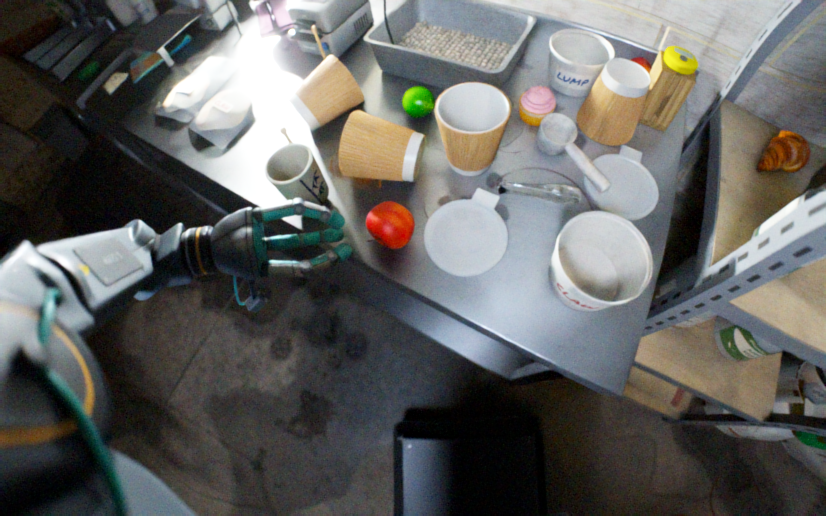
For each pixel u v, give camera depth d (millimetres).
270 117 641
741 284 314
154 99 764
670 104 460
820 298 329
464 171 504
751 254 290
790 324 325
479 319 421
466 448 890
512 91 587
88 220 1870
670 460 965
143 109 754
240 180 578
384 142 459
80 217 1902
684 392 951
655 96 463
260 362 1331
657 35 505
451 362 1243
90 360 130
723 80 483
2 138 1765
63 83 1060
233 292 1488
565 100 563
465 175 514
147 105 758
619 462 1002
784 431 681
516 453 865
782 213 325
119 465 111
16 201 2001
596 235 416
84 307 178
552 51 520
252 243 358
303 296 1436
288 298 1441
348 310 1384
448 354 1258
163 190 1856
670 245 809
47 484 76
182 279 368
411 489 858
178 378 1337
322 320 1379
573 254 437
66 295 157
